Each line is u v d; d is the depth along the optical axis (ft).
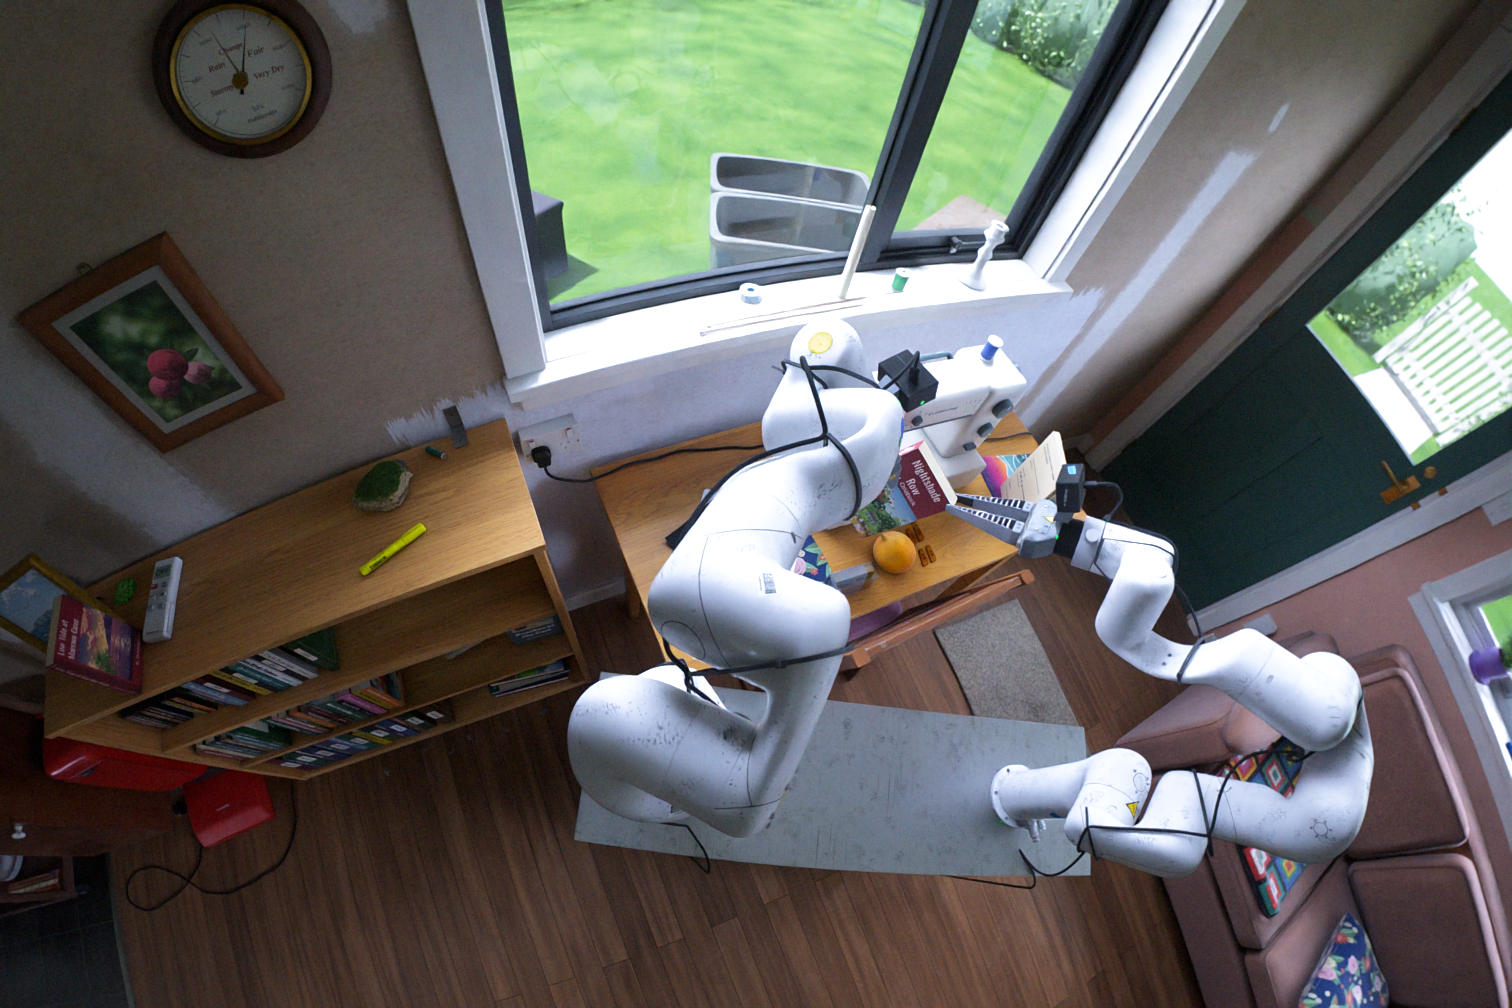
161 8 0.775
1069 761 3.071
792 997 4.450
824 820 2.974
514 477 2.751
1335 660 1.280
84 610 2.017
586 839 2.934
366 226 1.688
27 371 1.424
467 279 2.084
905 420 2.699
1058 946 4.507
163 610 2.401
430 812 5.034
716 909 4.754
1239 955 3.502
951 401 2.661
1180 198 2.591
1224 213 2.788
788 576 1.143
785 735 1.088
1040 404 5.186
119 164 1.068
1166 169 2.326
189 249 1.432
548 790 5.137
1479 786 2.404
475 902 4.743
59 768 3.021
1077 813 2.127
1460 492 2.319
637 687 1.299
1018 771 3.025
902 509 2.697
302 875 4.755
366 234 1.717
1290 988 2.996
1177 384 4.951
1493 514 2.077
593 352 2.725
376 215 1.666
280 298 1.785
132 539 2.468
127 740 2.789
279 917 4.588
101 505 2.166
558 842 4.964
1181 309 4.069
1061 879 4.758
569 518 4.210
